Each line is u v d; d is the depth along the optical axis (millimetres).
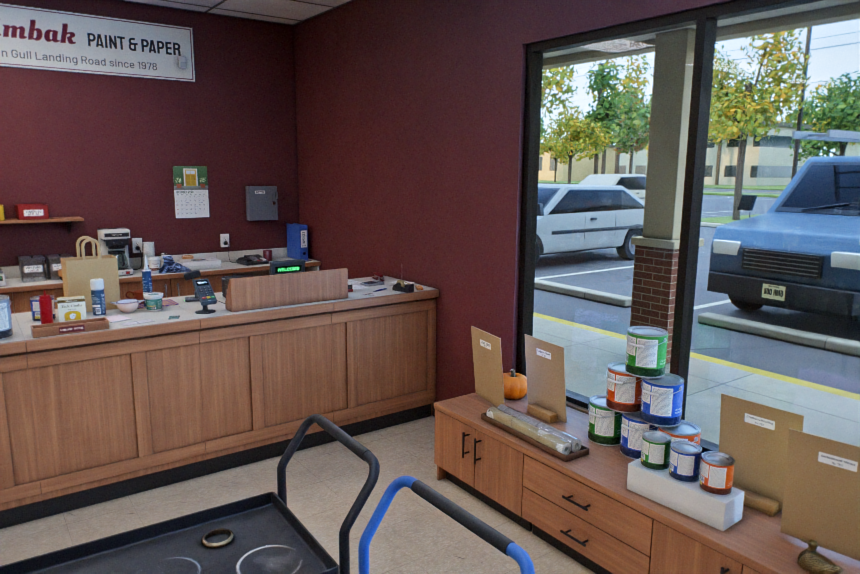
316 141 5666
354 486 3574
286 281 3818
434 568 2846
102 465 3338
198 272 3919
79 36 4849
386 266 4928
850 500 2100
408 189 4587
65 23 4785
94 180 5061
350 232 5332
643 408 2817
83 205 5043
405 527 3169
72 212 5006
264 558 1692
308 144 5799
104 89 5008
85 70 4904
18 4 4614
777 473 2423
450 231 4241
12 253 4817
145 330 3322
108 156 5093
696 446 2470
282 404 3889
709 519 2346
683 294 2940
